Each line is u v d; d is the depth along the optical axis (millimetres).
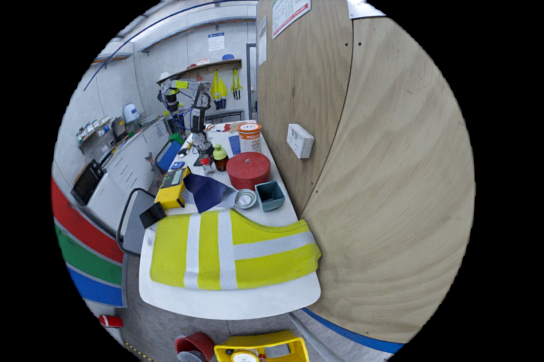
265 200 496
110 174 646
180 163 661
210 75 1492
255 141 596
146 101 1324
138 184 1207
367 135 143
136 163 1161
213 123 2256
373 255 141
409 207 81
